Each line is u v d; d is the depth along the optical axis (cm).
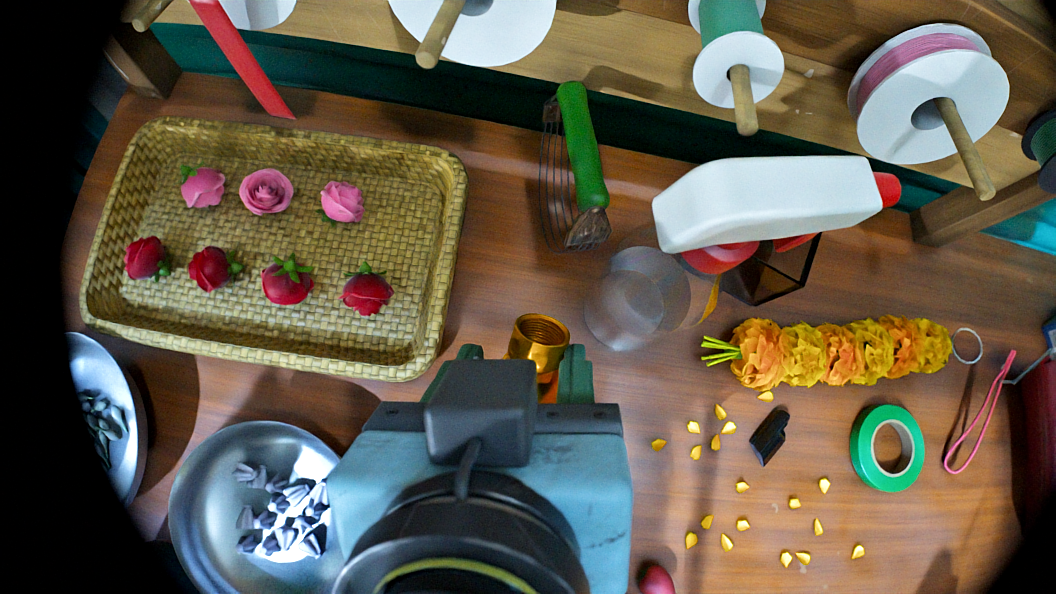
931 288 44.7
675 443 36.0
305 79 59.9
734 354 36.3
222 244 34.6
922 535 36.6
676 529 34.0
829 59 24.8
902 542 36.2
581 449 14.8
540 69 31.5
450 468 13.8
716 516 34.7
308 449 30.2
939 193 67.2
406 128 40.6
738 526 34.5
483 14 20.5
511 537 10.5
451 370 15.7
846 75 27.7
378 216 37.5
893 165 60.9
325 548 28.8
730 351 36.6
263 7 20.6
